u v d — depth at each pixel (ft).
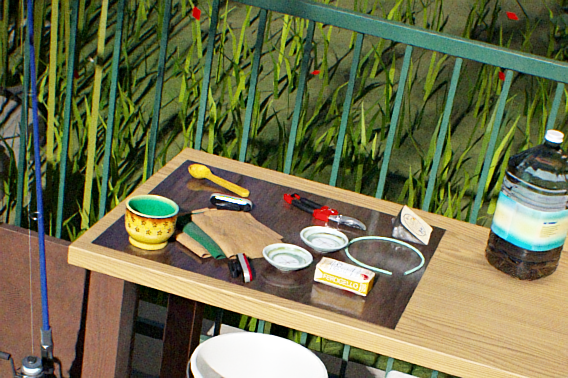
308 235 8.326
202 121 10.378
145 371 11.639
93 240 7.853
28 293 10.295
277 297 7.599
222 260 7.895
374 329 7.451
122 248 7.813
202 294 7.623
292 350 9.295
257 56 10.003
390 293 7.881
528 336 7.695
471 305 7.932
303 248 8.237
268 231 8.345
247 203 8.532
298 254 8.051
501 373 7.292
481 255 8.613
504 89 9.568
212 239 7.996
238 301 7.574
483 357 7.374
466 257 8.544
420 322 7.623
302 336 10.995
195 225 8.134
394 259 8.319
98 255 7.713
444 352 7.350
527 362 7.409
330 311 7.550
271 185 9.053
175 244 7.981
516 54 9.406
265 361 9.392
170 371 9.974
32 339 10.485
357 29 9.657
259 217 8.544
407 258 8.365
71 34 10.368
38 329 10.424
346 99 9.951
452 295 8.010
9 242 10.132
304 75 9.962
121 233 7.990
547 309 8.060
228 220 8.228
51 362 9.735
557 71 9.373
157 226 7.739
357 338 7.457
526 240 8.184
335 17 9.664
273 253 8.017
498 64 9.472
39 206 8.747
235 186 8.821
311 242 8.267
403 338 7.414
